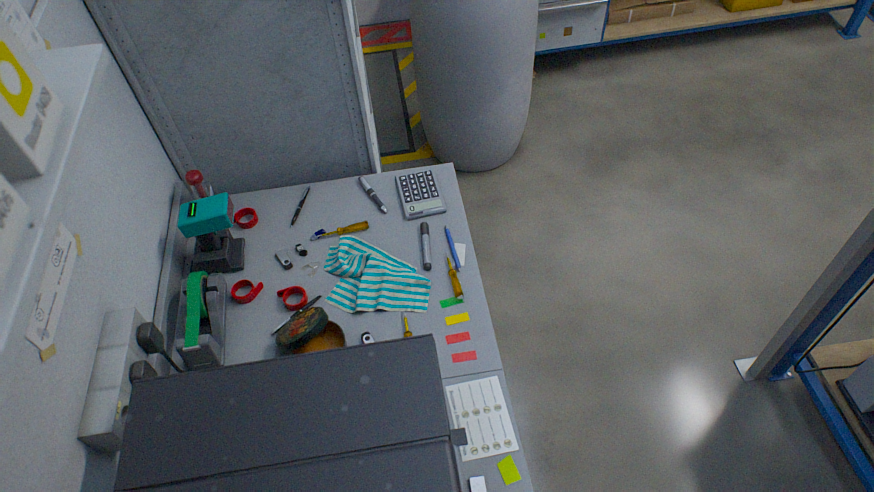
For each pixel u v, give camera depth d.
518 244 2.542
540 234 2.568
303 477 0.813
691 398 2.088
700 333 2.237
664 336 2.238
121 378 0.993
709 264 2.420
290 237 1.465
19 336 0.518
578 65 3.257
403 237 1.443
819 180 2.652
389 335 1.281
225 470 0.829
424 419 0.854
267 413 0.875
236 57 1.329
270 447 0.844
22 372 0.835
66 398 0.926
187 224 1.285
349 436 0.846
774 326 2.236
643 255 2.467
